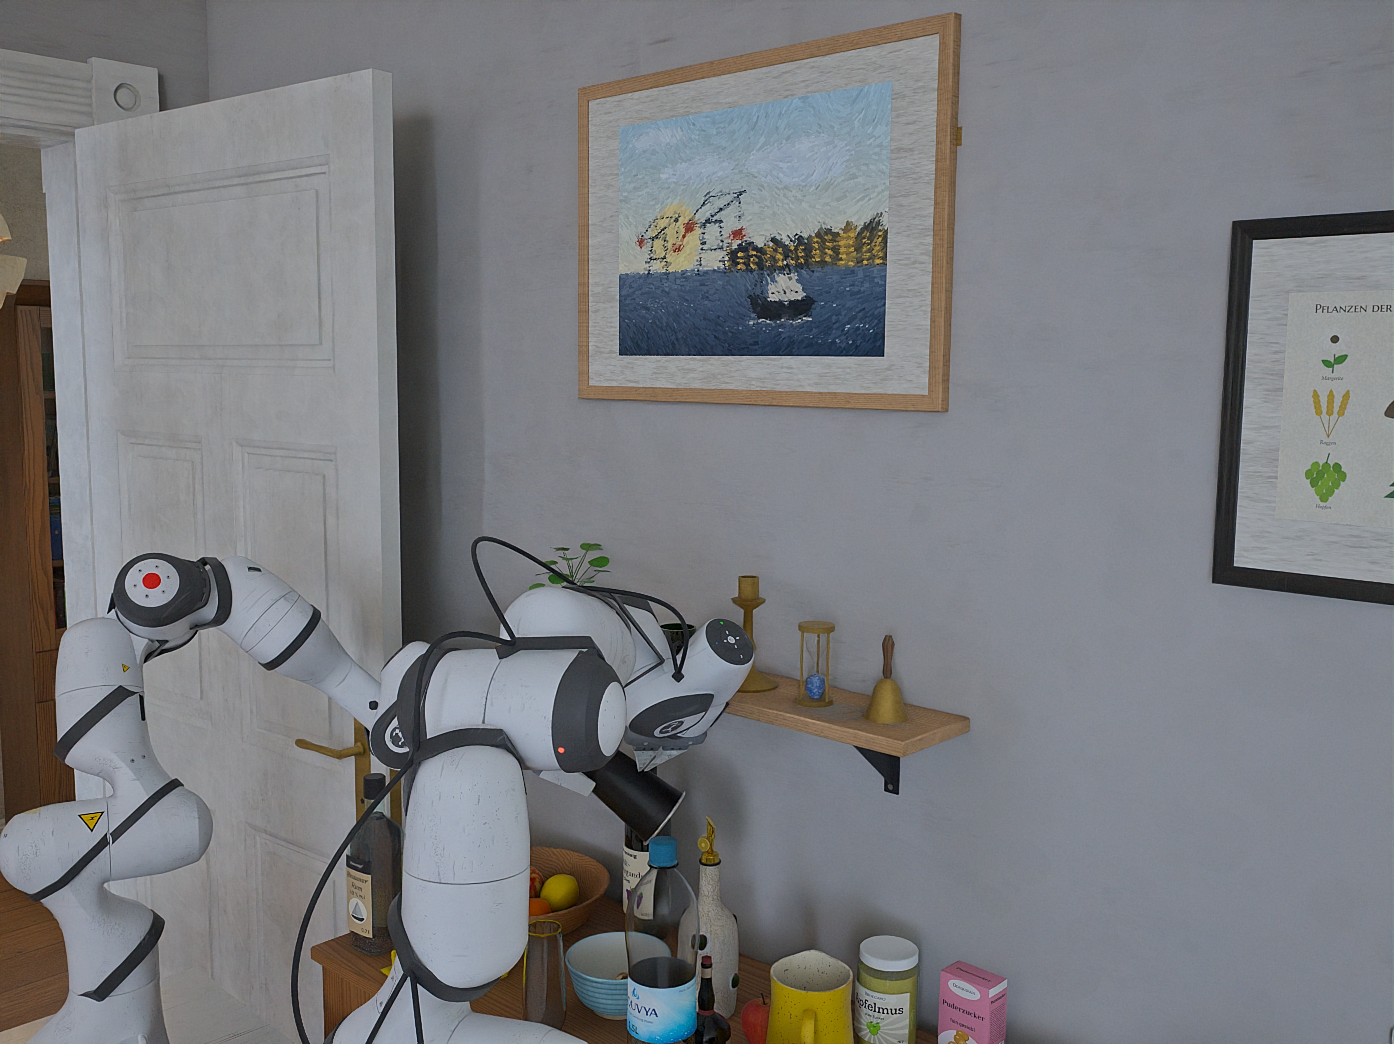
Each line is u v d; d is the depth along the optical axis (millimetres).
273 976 2500
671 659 1542
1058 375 1559
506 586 2320
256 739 2457
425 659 1100
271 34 2707
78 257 2769
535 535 2254
